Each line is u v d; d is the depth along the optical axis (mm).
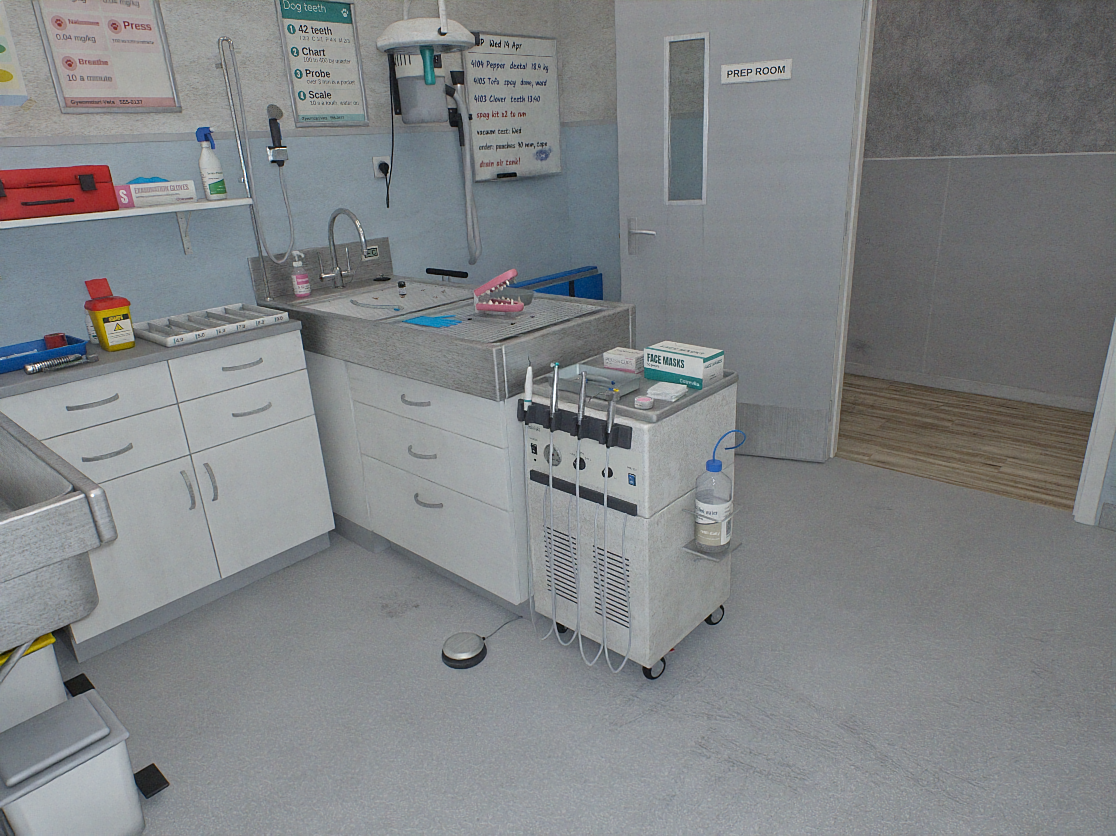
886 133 3998
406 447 2411
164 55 2387
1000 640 2140
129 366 2126
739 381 3339
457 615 2394
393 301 2676
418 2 3032
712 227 3149
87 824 1567
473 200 3377
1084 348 3677
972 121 3716
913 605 2317
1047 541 2624
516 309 2242
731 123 2980
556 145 3760
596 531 1897
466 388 2058
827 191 2933
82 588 1315
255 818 1697
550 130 3708
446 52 2276
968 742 1795
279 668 2191
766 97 2900
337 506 2877
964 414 3799
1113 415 2561
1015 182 3666
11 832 1696
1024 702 1908
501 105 3443
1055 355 3769
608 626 2015
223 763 1857
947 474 3164
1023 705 1899
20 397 1958
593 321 2212
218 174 2388
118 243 2398
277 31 2639
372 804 1716
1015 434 3525
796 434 3323
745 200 3061
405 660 2196
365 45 2898
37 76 2159
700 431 1901
